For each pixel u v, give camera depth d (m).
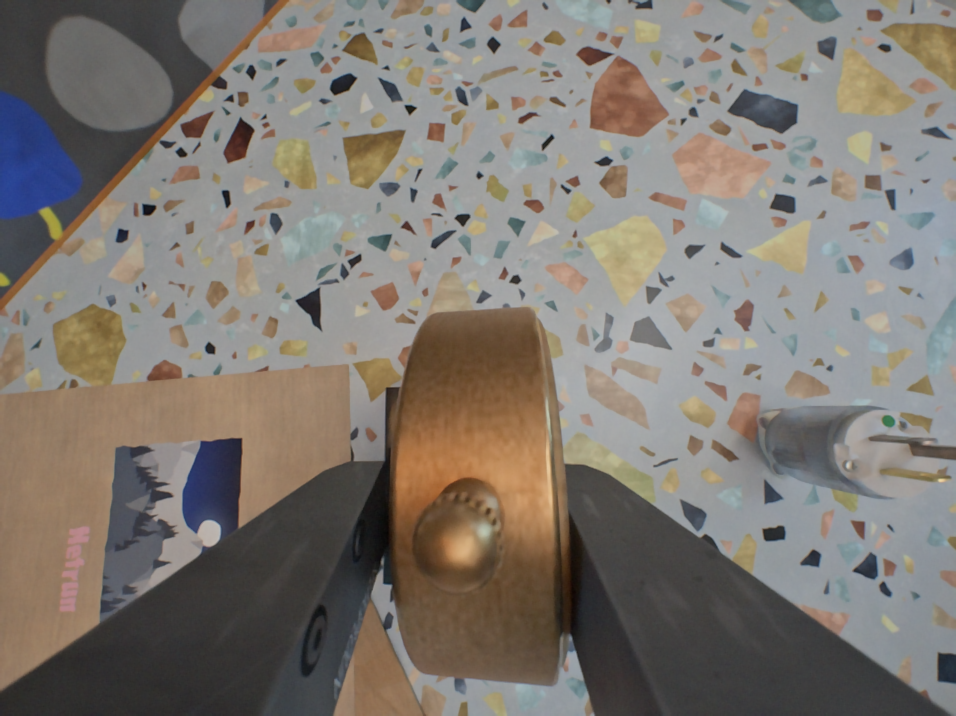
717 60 0.217
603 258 0.203
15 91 0.180
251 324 0.214
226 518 0.195
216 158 0.235
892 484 0.130
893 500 0.173
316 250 0.219
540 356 0.079
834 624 0.167
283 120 0.235
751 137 0.207
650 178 0.209
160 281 0.224
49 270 0.232
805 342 0.187
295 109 0.236
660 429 0.186
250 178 0.230
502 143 0.220
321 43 0.243
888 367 0.182
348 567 0.065
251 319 0.215
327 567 0.058
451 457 0.070
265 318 0.214
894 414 0.133
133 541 0.197
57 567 0.198
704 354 0.191
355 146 0.228
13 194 0.202
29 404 0.216
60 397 0.215
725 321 0.192
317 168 0.228
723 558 0.060
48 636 0.193
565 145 0.216
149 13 0.200
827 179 0.200
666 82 0.217
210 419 0.206
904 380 0.181
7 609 0.197
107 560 0.196
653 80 0.218
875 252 0.192
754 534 0.175
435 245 0.213
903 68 0.207
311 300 0.214
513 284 0.205
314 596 0.052
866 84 0.207
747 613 0.050
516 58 0.229
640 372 0.192
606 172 0.211
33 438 0.213
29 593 0.197
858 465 0.134
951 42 0.207
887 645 0.164
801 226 0.197
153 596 0.053
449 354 0.083
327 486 0.081
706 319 0.193
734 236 0.199
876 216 0.195
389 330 0.207
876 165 0.199
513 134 0.220
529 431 0.069
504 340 0.085
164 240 0.228
